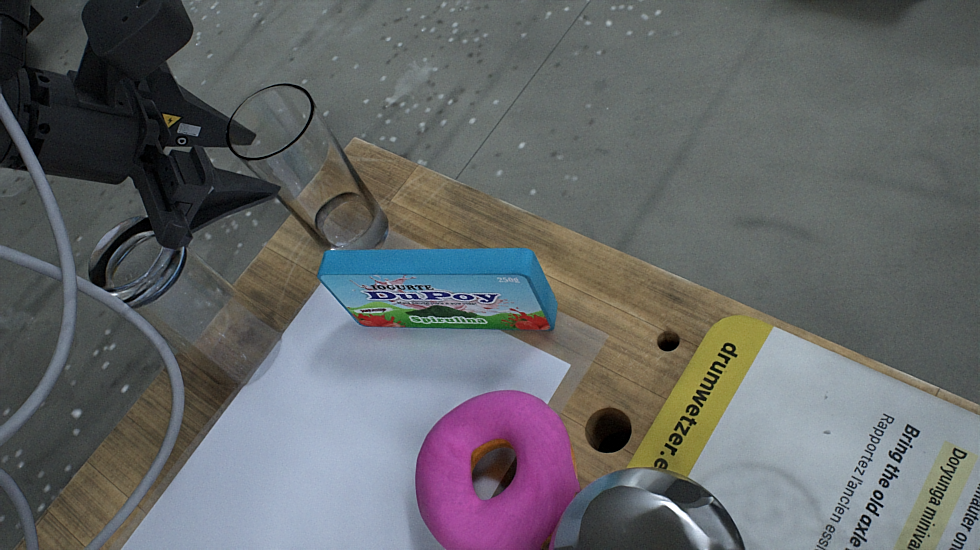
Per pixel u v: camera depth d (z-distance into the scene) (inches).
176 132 23.00
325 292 26.41
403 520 21.93
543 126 69.62
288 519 22.86
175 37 18.45
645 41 71.21
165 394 26.14
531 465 20.05
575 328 23.33
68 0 99.33
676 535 17.04
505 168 68.50
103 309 72.94
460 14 79.41
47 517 25.06
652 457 20.86
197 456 24.67
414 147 72.47
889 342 52.90
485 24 77.76
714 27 69.86
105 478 25.19
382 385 24.14
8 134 18.14
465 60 76.12
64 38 95.58
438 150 71.53
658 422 21.26
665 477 17.79
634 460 20.95
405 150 72.59
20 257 15.67
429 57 77.63
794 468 19.83
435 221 26.63
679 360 22.04
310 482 23.23
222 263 71.84
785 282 56.79
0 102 16.70
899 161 59.01
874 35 64.98
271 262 27.67
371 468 22.93
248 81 83.05
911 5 65.43
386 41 80.40
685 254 59.94
